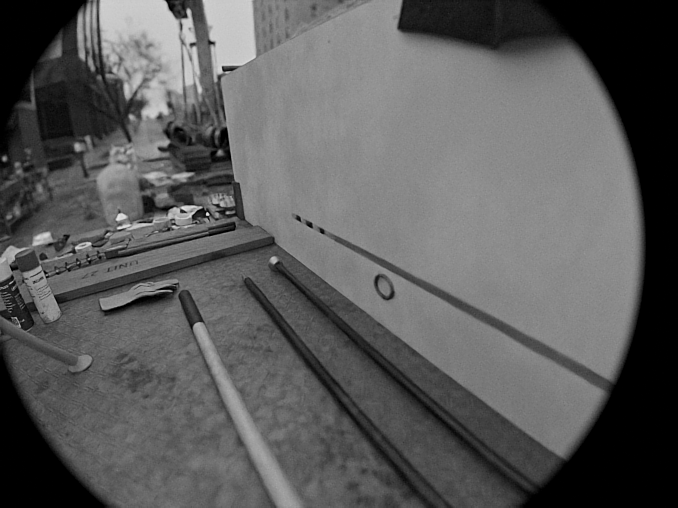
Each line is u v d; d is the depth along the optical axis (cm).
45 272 106.1
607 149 28.5
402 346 69.3
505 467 38.4
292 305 86.9
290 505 36.0
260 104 108.6
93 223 467.7
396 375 57.4
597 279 33.0
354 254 80.1
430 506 36.4
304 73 78.6
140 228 178.5
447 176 49.7
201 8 878.7
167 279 104.8
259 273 105.9
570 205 34.2
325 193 85.0
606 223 30.7
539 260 39.5
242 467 45.0
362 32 56.8
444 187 50.8
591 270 33.5
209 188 747.9
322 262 97.4
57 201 668.1
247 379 62.5
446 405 53.7
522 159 38.2
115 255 124.4
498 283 46.1
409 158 55.8
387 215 65.1
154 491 40.4
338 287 92.3
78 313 86.1
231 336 75.5
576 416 37.4
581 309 35.5
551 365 40.6
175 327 79.5
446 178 50.0
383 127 59.5
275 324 79.2
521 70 34.8
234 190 161.2
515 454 42.8
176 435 50.2
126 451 46.5
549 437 42.0
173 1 630.8
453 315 55.9
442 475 41.8
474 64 40.1
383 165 62.3
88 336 75.9
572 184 33.4
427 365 63.4
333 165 78.1
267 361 67.1
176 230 153.3
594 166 30.5
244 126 129.0
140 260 112.0
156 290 93.4
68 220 497.6
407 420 51.6
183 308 84.2
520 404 46.5
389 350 68.4
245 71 113.2
